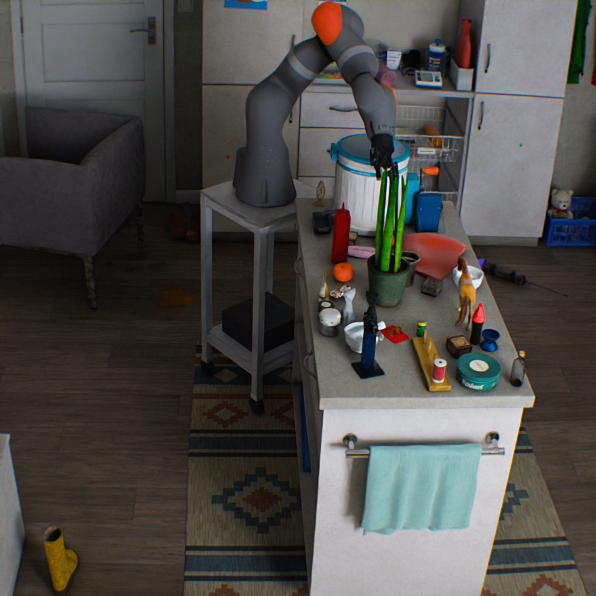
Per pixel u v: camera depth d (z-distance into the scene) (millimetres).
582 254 5290
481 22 4628
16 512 3140
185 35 5091
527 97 4824
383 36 5148
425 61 5208
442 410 2600
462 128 5000
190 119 5343
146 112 5307
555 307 4780
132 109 5306
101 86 5210
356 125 4861
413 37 5158
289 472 3645
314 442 3164
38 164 4230
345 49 3175
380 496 2632
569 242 5348
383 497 2644
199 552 3263
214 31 4566
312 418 3272
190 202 5593
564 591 3150
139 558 3226
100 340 4352
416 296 2995
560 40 4670
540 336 4543
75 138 4744
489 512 2812
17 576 3108
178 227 5241
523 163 5016
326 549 2848
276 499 3513
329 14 3205
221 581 3153
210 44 4599
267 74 4696
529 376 4256
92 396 3993
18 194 4326
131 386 4068
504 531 3404
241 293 4760
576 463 3747
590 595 3138
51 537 3008
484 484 2751
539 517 3469
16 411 3875
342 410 2579
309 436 3189
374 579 2930
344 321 2833
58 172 4220
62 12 4975
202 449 3735
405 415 2601
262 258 3581
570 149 5558
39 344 4299
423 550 2877
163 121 5341
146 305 4626
